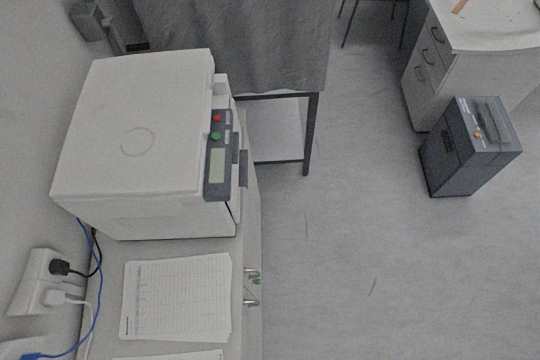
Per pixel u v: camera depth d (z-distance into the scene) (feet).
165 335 2.486
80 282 2.686
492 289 5.330
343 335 5.120
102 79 2.339
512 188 6.195
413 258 5.646
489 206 6.039
